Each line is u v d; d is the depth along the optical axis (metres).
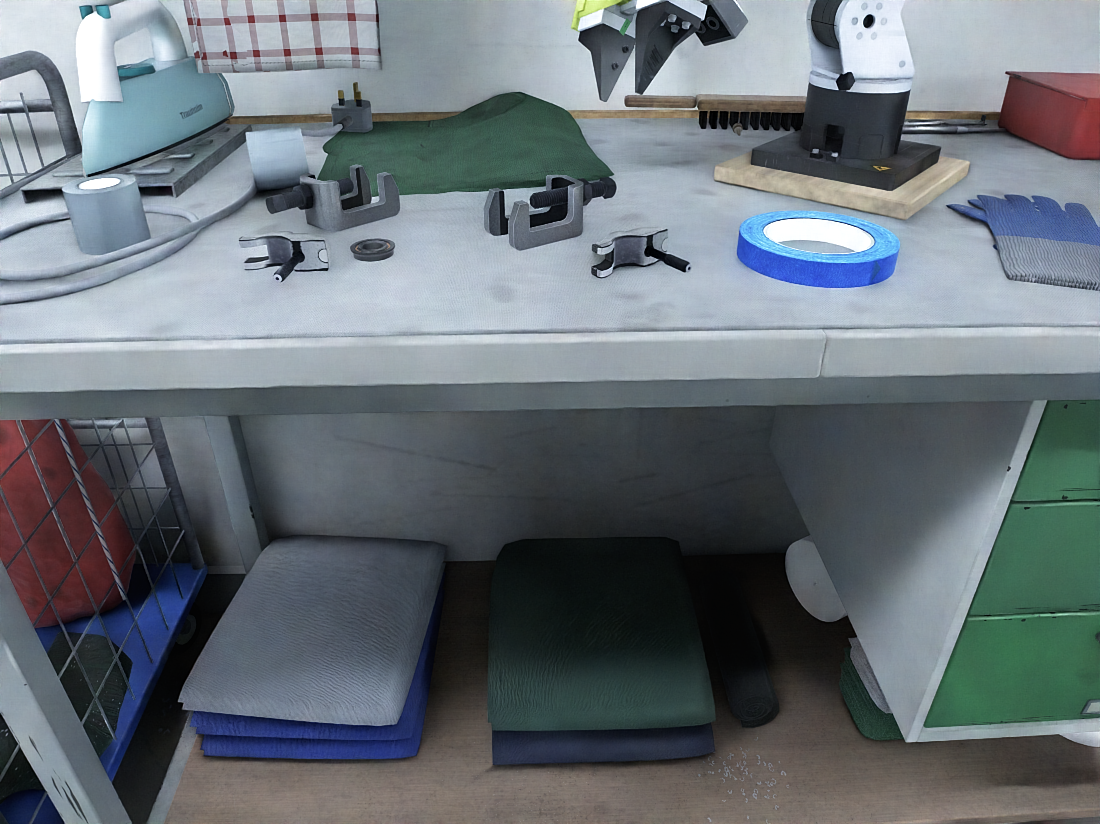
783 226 0.635
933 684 0.761
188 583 1.368
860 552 0.919
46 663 0.735
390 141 0.925
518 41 1.017
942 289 0.563
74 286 0.561
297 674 1.018
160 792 1.022
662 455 1.364
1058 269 0.579
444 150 0.881
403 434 1.326
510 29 1.010
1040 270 0.579
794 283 0.570
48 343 0.504
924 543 0.767
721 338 0.508
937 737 0.805
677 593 1.156
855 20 0.691
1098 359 0.524
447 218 0.697
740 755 1.050
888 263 0.569
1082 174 0.830
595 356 0.512
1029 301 0.545
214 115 0.908
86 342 0.504
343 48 0.856
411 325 0.514
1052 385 0.581
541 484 1.388
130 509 1.391
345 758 1.024
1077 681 0.768
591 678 1.027
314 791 1.007
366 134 0.962
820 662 1.182
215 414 0.572
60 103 0.987
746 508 1.430
